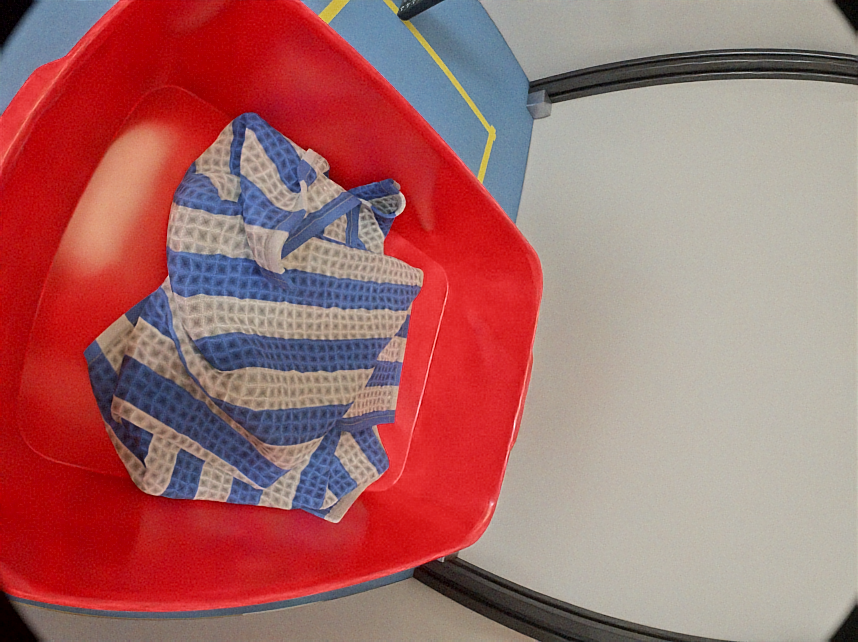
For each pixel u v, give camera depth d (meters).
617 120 0.470
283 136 0.199
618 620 0.246
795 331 0.245
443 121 0.373
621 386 0.354
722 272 0.317
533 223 0.504
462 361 0.352
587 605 0.277
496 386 0.324
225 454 0.188
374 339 0.273
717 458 0.263
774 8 0.212
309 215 0.217
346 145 0.213
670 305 0.348
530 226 0.506
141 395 0.143
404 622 0.266
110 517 0.108
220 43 0.131
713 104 0.368
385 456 0.299
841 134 0.221
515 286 0.343
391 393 0.325
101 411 0.135
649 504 0.289
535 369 0.426
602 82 0.489
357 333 0.264
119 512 0.116
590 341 0.395
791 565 0.165
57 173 0.083
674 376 0.321
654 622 0.227
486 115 0.448
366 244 0.285
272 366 0.190
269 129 0.187
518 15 0.438
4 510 0.053
